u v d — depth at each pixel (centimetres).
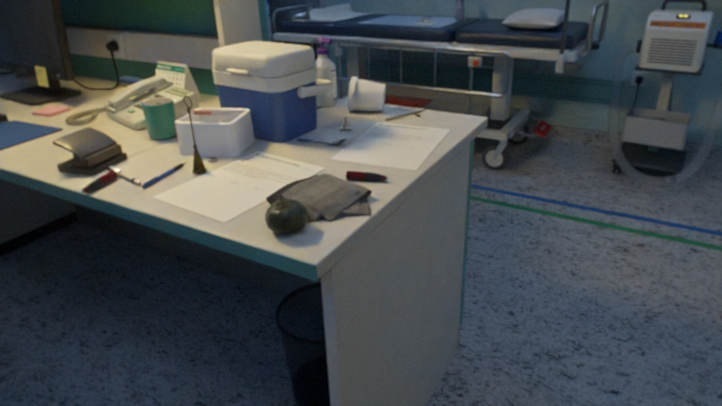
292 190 99.2
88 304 194.0
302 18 331.7
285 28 331.4
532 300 189.9
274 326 180.1
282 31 334.0
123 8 184.1
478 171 299.7
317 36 320.3
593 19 246.3
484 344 169.5
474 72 351.3
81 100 175.8
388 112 154.3
